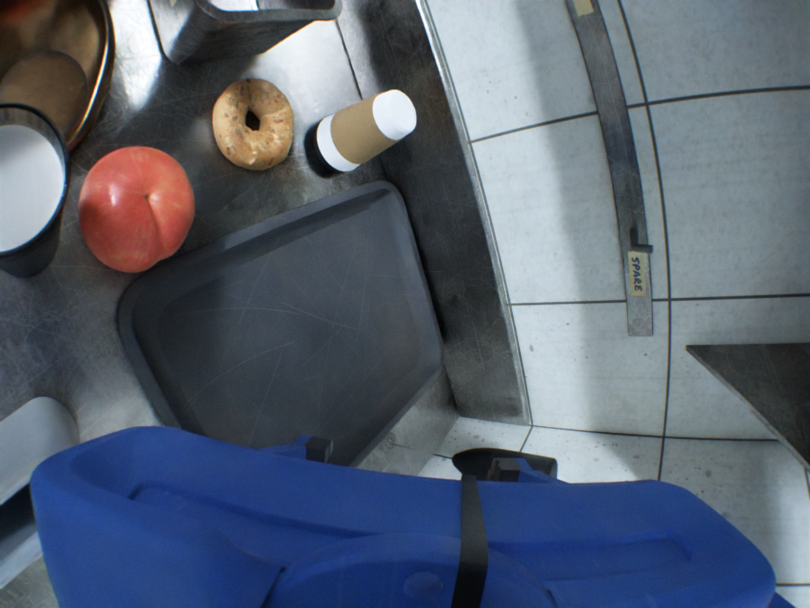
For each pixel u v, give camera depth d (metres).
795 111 0.201
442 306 0.519
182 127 0.265
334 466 0.113
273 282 0.340
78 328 0.202
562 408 0.500
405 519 0.086
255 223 0.328
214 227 0.295
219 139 0.281
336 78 0.405
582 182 0.360
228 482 0.088
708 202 0.291
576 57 0.303
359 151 0.360
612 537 0.078
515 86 0.351
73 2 0.148
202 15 0.192
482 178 0.422
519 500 0.100
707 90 0.247
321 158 0.382
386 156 0.459
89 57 0.182
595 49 0.280
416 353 0.511
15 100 0.145
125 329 0.217
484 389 0.544
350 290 0.419
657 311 0.369
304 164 0.372
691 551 0.066
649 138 0.301
